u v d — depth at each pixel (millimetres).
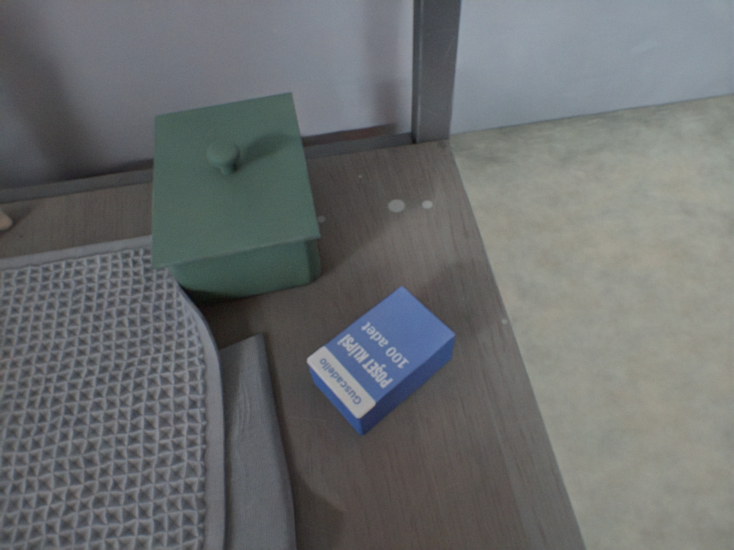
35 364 382
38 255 435
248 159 397
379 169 472
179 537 312
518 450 335
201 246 355
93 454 342
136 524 318
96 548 312
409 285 405
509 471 328
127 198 468
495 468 330
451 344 348
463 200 448
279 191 378
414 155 479
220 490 326
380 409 333
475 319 386
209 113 428
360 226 438
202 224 365
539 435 339
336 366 334
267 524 312
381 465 334
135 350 383
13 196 494
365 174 470
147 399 360
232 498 325
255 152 401
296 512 322
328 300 401
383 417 347
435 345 338
